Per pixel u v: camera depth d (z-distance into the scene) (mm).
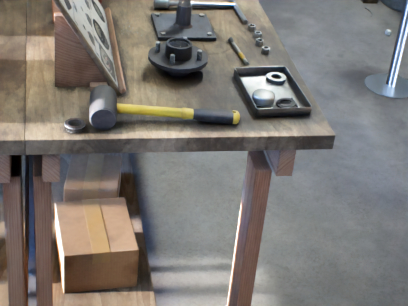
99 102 1687
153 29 2146
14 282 1911
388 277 2730
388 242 2890
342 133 3501
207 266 2696
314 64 4044
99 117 1682
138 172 3120
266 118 1805
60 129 1692
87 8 1958
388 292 2666
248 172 1925
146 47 2052
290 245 2827
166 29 2129
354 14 4632
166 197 3000
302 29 4391
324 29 4417
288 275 2694
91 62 1823
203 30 2144
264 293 2610
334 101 3738
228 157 3263
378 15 4650
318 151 3361
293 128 1778
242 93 1892
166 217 2899
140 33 2118
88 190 2469
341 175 3225
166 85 1893
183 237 2813
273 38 2164
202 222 2893
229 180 3128
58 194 2589
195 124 1756
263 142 1748
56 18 1753
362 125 3574
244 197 1968
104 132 1697
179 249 2757
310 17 4539
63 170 2703
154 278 2624
